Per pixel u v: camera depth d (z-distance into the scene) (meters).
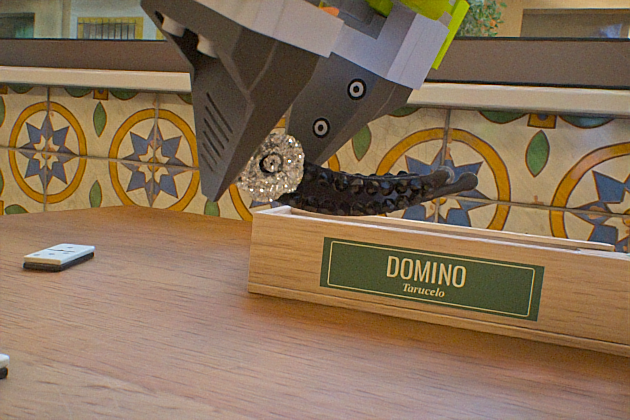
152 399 0.172
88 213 0.573
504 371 0.225
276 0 0.120
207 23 0.124
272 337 0.240
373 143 0.615
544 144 0.551
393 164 0.608
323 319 0.274
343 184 0.195
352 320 0.277
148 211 0.635
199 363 0.204
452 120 0.582
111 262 0.357
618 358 0.256
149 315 0.255
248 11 0.118
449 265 0.279
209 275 0.346
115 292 0.288
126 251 0.396
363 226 0.291
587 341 0.263
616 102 0.495
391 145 0.608
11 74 0.758
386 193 0.204
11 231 0.433
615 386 0.220
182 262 0.377
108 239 0.437
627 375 0.234
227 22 0.121
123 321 0.244
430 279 0.282
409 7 0.170
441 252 0.279
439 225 0.333
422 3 0.154
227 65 0.128
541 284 0.266
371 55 0.190
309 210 0.193
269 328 0.252
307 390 0.189
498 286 0.272
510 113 0.561
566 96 0.509
